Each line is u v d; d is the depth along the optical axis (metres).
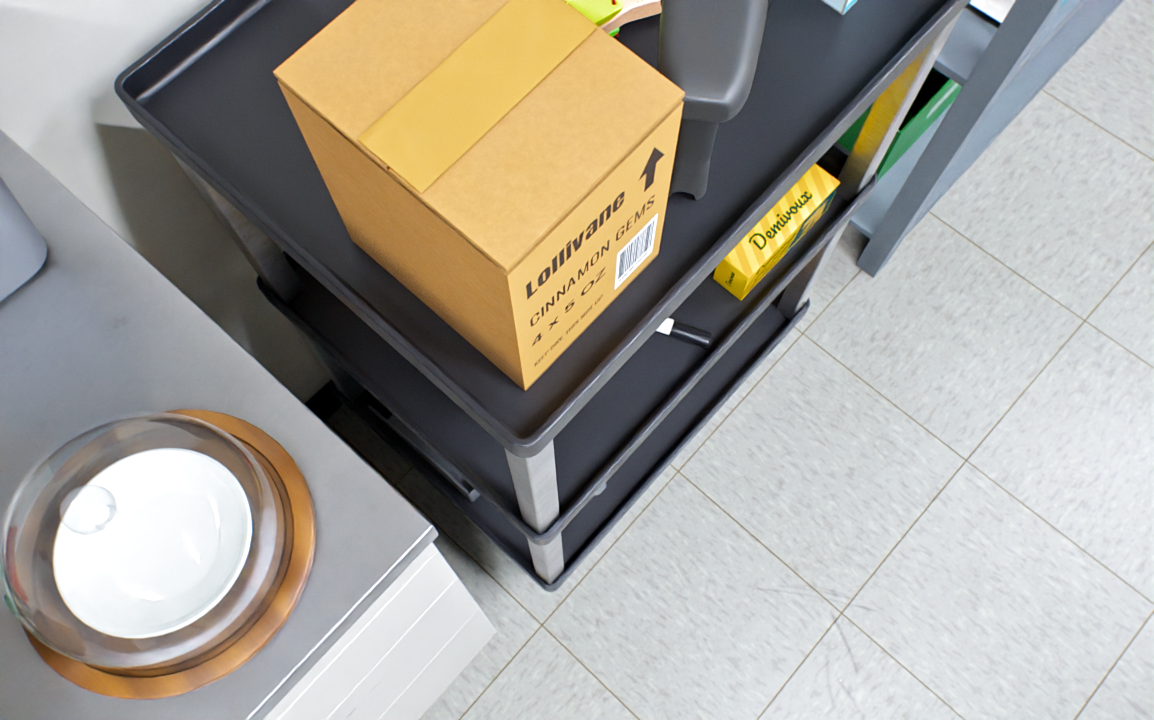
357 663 0.875
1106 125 1.814
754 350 1.499
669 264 0.777
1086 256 1.733
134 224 0.994
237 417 0.707
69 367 0.719
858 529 1.582
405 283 0.763
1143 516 1.590
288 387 1.470
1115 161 1.791
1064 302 1.706
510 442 0.706
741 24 0.658
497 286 0.588
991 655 1.523
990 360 1.673
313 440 0.701
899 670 1.515
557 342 0.724
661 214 0.714
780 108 0.822
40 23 0.777
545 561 1.195
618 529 1.583
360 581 0.669
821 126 0.816
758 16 0.665
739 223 0.760
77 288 0.739
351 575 0.671
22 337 0.726
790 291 1.446
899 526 1.584
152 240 1.029
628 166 0.593
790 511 1.592
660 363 1.122
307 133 0.639
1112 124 1.814
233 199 0.777
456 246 0.587
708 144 0.732
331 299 1.148
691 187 0.778
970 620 1.539
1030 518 1.589
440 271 0.658
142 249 1.027
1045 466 1.615
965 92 1.271
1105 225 1.751
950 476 1.610
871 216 1.648
